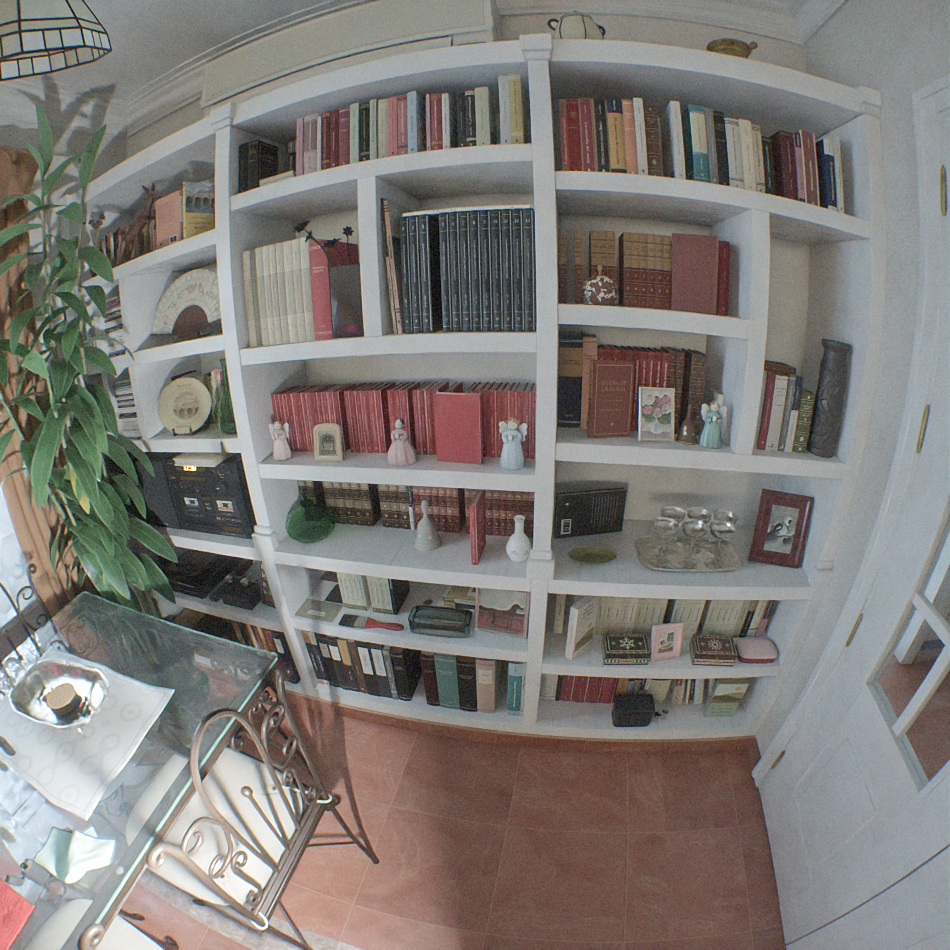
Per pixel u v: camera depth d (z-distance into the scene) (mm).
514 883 1034
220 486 1351
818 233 831
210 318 1231
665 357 1083
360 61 884
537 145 813
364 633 1450
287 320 1130
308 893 963
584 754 1487
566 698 1583
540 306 971
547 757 1490
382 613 1537
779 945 653
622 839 1140
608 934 836
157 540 1349
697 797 1236
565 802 1304
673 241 921
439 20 794
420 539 1383
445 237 973
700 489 1431
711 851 1027
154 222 1134
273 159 1010
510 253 964
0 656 953
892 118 509
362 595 1522
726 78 644
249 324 1153
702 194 789
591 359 1126
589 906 934
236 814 777
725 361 1075
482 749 1539
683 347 1262
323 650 1585
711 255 883
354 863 1087
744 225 831
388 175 914
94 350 1105
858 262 786
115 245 1204
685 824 1147
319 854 1102
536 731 1508
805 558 1157
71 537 1241
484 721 1531
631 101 759
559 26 712
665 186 802
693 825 1136
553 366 1022
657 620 1396
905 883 398
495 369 1408
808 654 1119
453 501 1434
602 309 952
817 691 1003
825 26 572
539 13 867
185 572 1659
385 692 1616
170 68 928
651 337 1272
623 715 1417
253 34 893
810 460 977
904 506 737
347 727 1626
